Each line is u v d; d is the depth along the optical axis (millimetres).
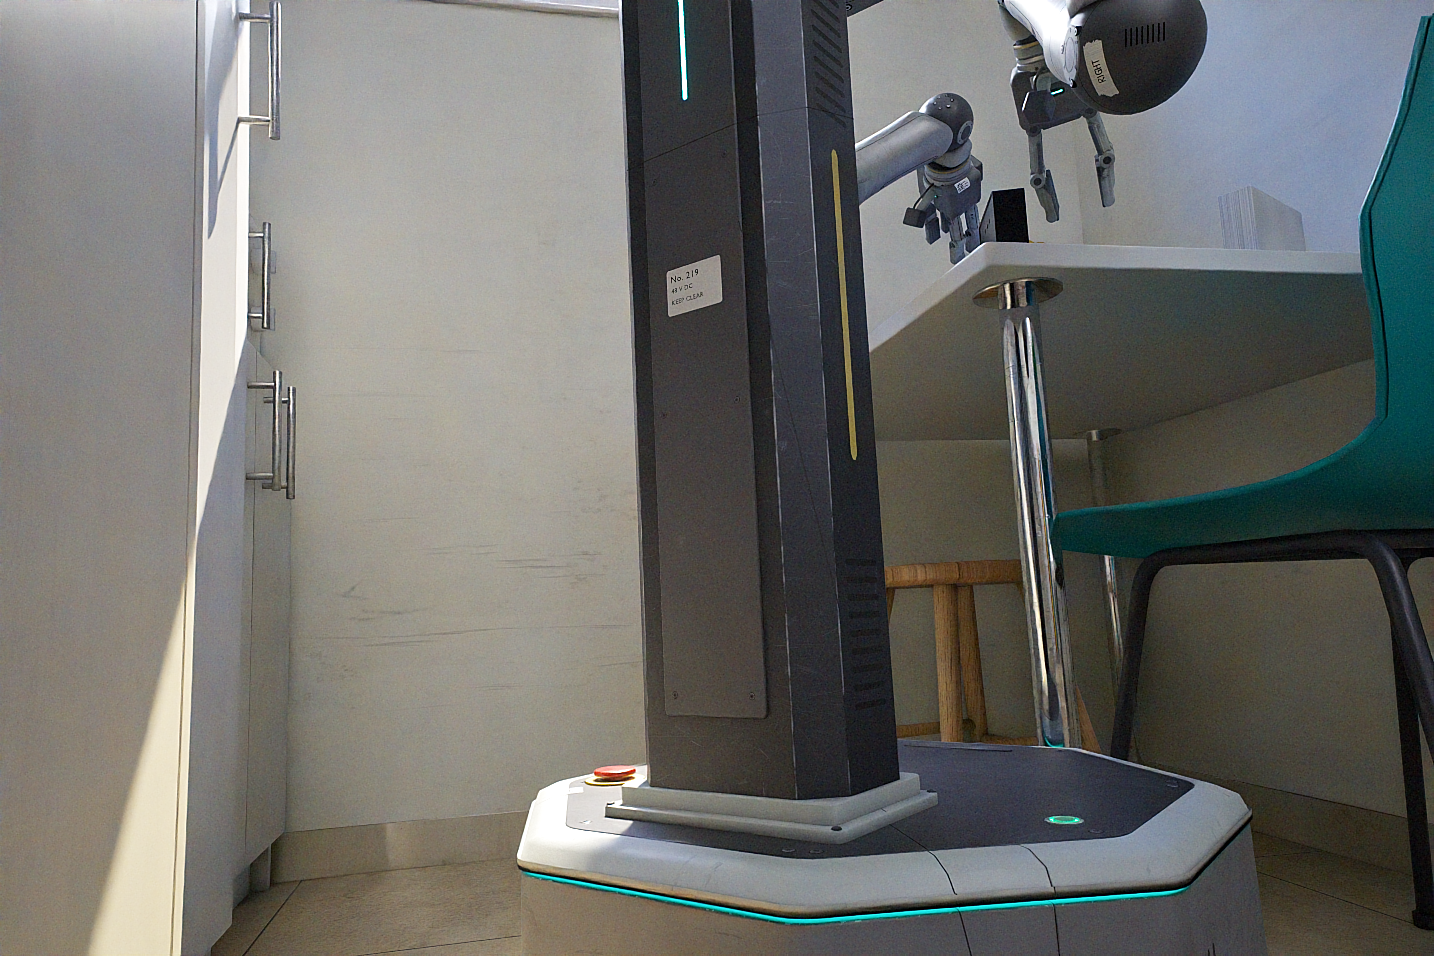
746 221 627
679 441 643
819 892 485
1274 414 1562
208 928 981
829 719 578
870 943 482
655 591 648
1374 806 1404
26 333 445
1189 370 1403
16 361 436
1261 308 1113
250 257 1577
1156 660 1847
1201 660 1730
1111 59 714
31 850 445
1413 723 1117
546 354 1781
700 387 636
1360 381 1410
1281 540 854
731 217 632
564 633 1716
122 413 554
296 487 1659
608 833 596
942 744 906
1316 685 1494
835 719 579
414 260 1756
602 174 1854
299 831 1581
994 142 2042
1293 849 1495
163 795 614
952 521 1900
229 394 1074
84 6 520
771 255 615
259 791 1392
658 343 662
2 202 428
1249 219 1137
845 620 593
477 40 1841
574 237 1824
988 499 1922
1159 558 998
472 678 1673
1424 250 724
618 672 1725
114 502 541
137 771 571
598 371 1797
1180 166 1765
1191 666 1755
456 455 1722
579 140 1854
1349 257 1012
